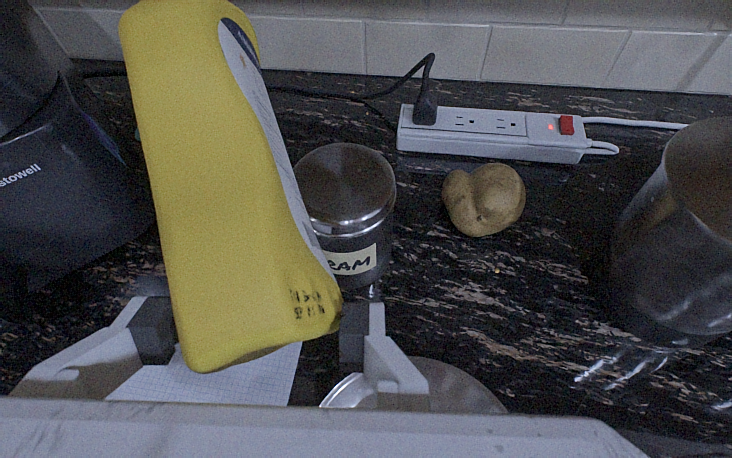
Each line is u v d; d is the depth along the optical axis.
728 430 0.296
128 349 0.125
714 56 0.467
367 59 0.546
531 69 0.519
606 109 0.501
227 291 0.110
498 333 0.346
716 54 0.465
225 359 0.111
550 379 0.322
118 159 0.350
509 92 0.529
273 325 0.109
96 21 0.567
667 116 0.488
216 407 0.091
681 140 0.267
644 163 0.447
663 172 0.258
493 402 0.298
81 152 0.308
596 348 0.334
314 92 0.543
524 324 0.349
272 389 0.328
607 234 0.397
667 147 0.267
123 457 0.080
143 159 0.492
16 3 0.307
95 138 0.320
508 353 0.336
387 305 0.366
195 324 0.109
